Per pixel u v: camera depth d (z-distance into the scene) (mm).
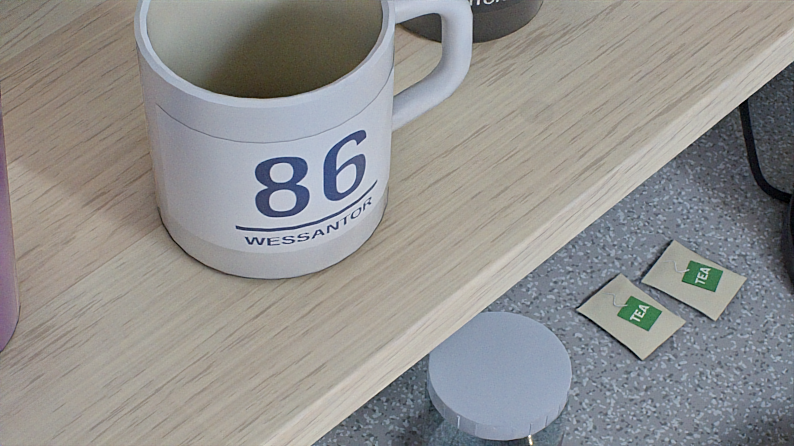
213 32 637
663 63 704
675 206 1260
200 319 615
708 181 1276
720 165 1287
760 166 1287
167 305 619
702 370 1165
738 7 727
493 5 690
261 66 657
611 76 698
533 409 1001
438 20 697
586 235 1241
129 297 621
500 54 705
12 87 688
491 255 637
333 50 643
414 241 640
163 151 598
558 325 1188
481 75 697
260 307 619
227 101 560
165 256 633
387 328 614
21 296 620
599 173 664
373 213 630
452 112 683
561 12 722
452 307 627
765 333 1186
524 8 703
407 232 643
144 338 609
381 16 595
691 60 705
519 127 679
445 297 624
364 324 615
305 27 641
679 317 1189
